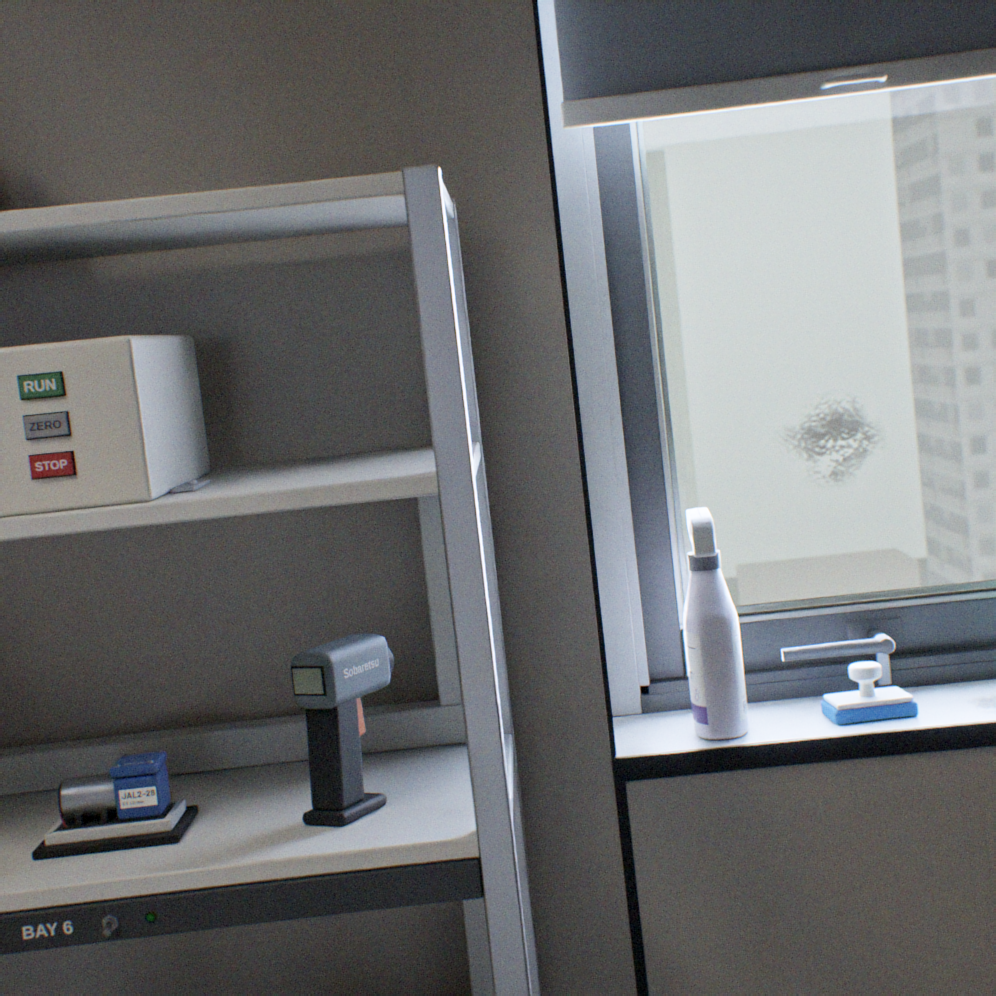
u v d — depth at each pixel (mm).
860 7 1928
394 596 1911
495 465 1898
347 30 1859
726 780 1927
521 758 1926
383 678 1628
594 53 1933
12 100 1867
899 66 1923
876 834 1932
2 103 1867
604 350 2077
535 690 1920
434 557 1818
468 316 1884
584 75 1935
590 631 1914
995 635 2130
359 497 1468
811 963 1945
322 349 1888
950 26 1930
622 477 2090
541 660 1917
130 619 1915
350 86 1864
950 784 1927
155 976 1949
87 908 1495
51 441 1478
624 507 2093
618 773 1919
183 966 1948
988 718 1925
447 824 1540
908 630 2130
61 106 1867
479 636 1476
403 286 1882
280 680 1920
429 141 1868
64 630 1916
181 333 1887
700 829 1932
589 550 1908
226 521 1905
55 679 1921
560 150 2056
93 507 1487
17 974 1949
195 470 1683
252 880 1497
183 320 1886
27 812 1760
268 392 1892
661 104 1927
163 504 1469
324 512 1903
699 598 1945
